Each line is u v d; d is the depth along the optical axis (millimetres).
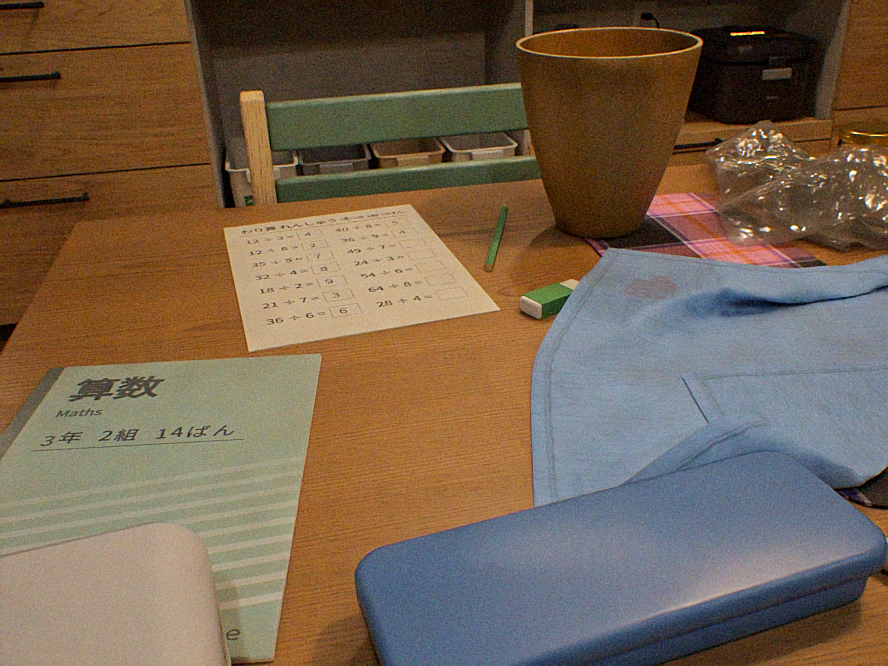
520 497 423
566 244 725
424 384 525
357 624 353
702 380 511
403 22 2344
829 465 400
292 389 518
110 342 592
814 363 523
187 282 682
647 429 470
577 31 747
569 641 299
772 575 323
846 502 360
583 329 580
